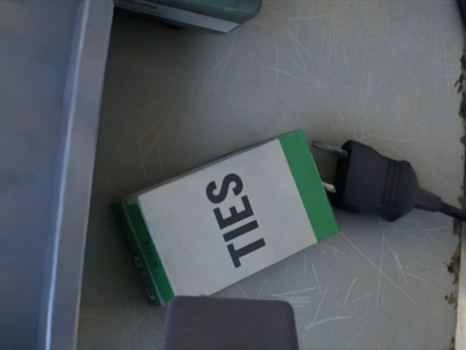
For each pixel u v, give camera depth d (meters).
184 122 0.391
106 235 0.366
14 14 0.316
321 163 0.424
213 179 0.355
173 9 0.356
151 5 0.353
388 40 0.455
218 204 0.355
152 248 0.344
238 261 0.356
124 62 0.380
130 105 0.379
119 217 0.365
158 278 0.351
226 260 0.354
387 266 0.437
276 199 0.369
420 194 0.433
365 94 0.443
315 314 0.412
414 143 0.455
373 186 0.417
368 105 0.443
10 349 0.300
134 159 0.377
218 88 0.401
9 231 0.306
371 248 0.433
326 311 0.415
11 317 0.302
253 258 0.360
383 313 0.432
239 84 0.407
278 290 0.404
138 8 0.357
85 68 0.312
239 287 0.394
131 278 0.369
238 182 0.361
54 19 0.324
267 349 0.188
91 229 0.363
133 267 0.370
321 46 0.433
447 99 0.471
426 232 0.452
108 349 0.360
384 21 0.455
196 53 0.398
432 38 0.471
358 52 0.444
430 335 0.445
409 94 0.458
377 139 0.443
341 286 0.421
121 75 0.378
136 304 0.369
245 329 0.196
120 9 0.361
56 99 0.321
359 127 0.438
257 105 0.411
